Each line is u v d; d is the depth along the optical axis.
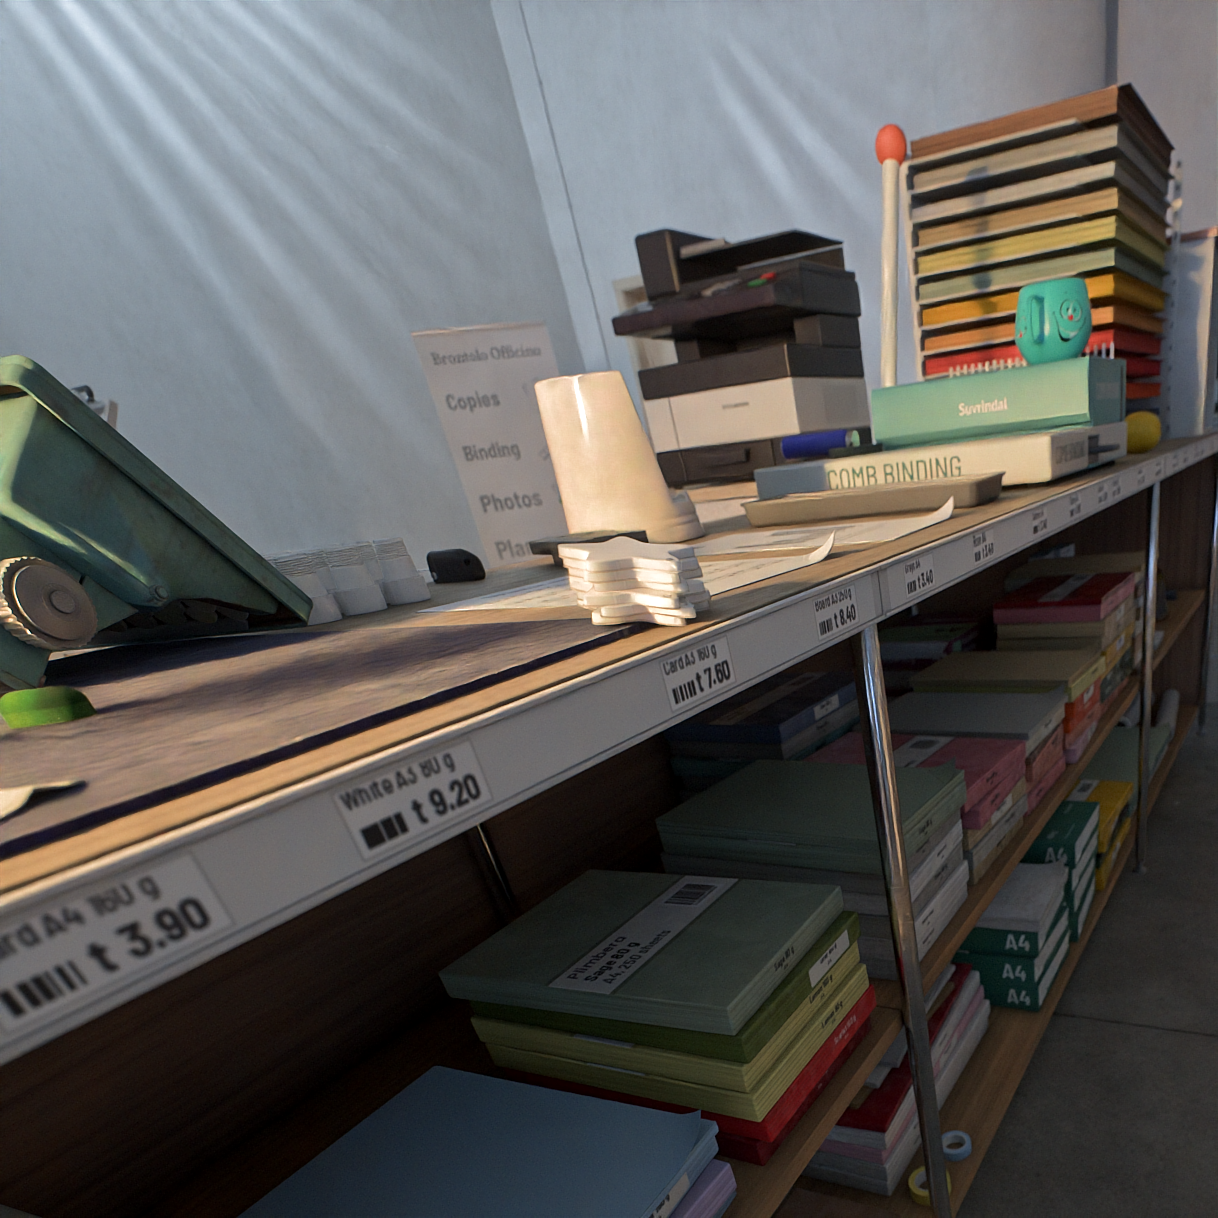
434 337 3.978
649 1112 0.668
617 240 6.104
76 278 3.986
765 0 5.092
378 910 0.937
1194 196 4.844
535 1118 0.676
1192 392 2.270
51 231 3.890
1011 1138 1.409
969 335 1.858
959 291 1.815
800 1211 1.073
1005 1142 1.403
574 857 1.185
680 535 1.051
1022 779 1.240
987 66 4.198
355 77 4.948
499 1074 0.892
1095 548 2.836
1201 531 2.695
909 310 5.659
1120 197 1.672
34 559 0.492
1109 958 1.842
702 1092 0.707
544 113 5.849
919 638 1.756
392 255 5.261
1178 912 1.978
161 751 0.346
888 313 1.493
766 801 0.991
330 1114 0.864
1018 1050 1.441
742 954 0.718
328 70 4.818
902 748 1.239
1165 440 2.293
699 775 1.313
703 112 5.504
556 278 6.344
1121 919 1.978
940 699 1.463
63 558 0.520
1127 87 1.590
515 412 4.206
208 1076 0.806
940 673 1.552
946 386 1.379
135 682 0.515
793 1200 1.090
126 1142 0.753
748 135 5.479
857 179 5.387
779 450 1.962
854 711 1.396
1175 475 2.642
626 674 0.439
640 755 1.278
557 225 6.202
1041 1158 1.364
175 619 0.645
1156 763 2.423
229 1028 0.817
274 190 4.656
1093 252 1.700
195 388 4.449
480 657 0.459
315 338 4.931
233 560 0.602
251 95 4.508
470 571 0.897
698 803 1.011
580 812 1.185
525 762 0.389
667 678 0.468
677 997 0.671
